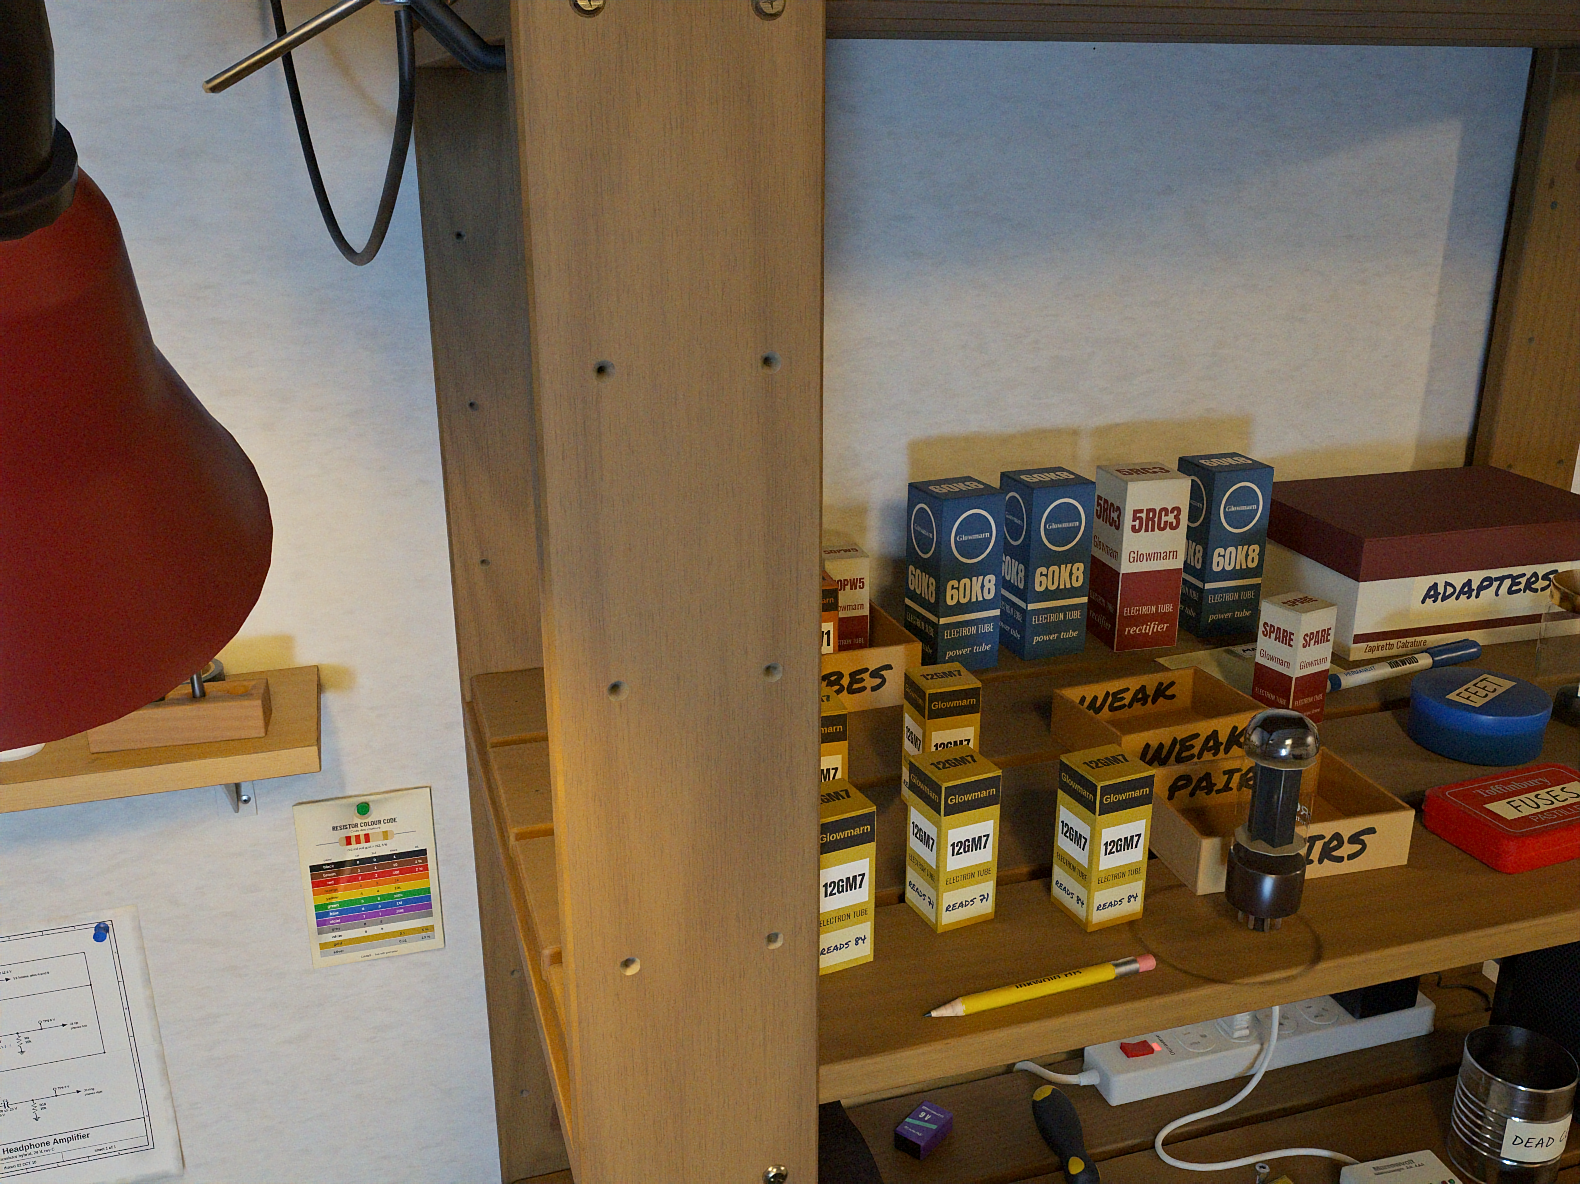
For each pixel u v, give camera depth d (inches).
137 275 32.57
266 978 38.95
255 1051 39.53
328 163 33.05
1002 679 36.47
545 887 26.53
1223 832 28.28
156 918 37.47
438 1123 42.06
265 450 34.62
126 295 10.67
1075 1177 40.73
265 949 38.67
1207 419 42.57
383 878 38.84
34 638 10.77
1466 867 27.21
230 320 33.47
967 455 40.50
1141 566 37.16
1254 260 41.36
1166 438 42.34
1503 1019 46.66
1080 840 24.88
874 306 38.24
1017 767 31.29
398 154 18.55
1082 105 38.26
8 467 10.22
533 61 15.13
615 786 18.12
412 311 34.65
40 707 10.95
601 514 16.93
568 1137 21.31
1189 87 39.05
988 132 37.69
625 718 17.86
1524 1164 40.53
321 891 38.40
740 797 18.73
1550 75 40.75
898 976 23.83
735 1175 20.68
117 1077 38.51
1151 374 41.50
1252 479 37.63
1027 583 36.53
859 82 36.24
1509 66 41.95
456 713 38.23
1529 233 42.12
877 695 34.19
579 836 18.19
